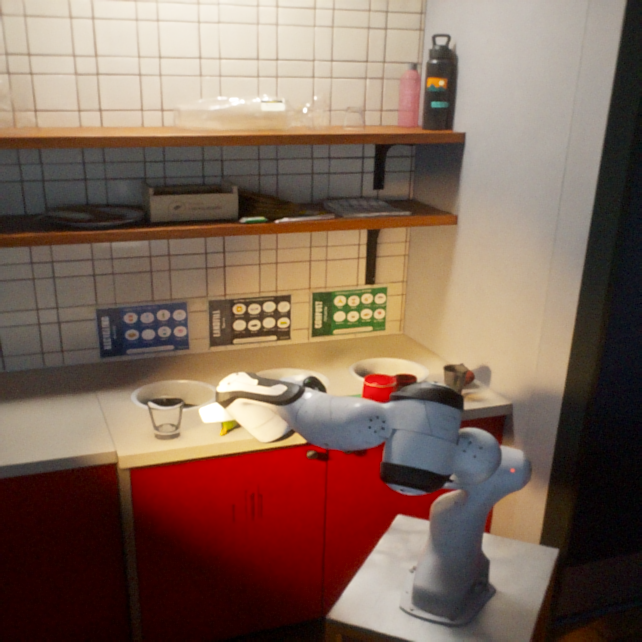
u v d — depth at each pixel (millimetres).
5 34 2163
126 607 2241
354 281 2805
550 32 1994
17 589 2104
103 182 2395
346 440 1353
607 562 2574
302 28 2418
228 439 2088
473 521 1649
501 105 2221
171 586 2222
